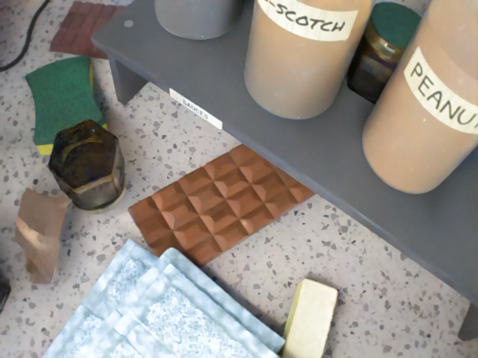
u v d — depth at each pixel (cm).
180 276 34.0
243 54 35.8
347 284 37.1
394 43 29.3
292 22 25.0
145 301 33.5
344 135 33.1
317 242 38.6
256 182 40.0
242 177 40.0
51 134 38.2
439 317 36.1
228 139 42.4
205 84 34.2
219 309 33.6
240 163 40.7
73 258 36.2
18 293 34.3
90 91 40.5
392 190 31.4
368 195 31.1
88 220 37.8
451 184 32.0
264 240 38.3
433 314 36.2
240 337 32.6
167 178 40.2
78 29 46.2
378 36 29.6
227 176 39.9
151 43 35.7
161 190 38.8
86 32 46.3
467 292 28.4
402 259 38.4
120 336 32.2
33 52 45.7
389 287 37.2
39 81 40.6
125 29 36.2
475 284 28.5
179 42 35.9
